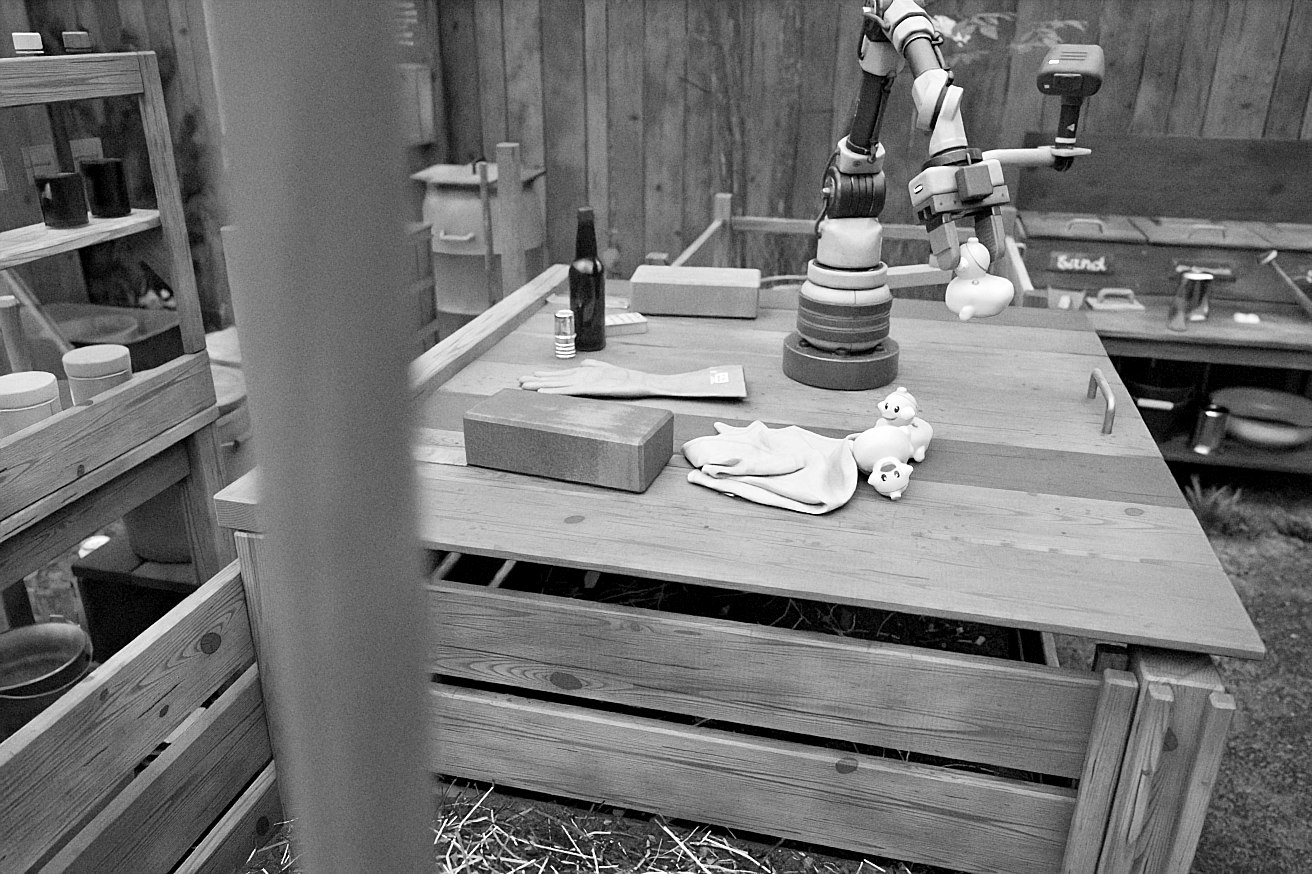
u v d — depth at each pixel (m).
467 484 1.197
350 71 0.167
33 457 1.368
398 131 0.180
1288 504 3.307
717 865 1.036
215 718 1.130
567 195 4.173
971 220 3.826
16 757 0.864
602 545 1.063
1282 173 3.429
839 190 1.434
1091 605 0.960
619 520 1.115
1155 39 3.456
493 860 1.018
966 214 1.187
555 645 1.101
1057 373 1.583
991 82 3.632
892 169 3.825
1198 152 3.466
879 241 1.478
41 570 2.867
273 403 0.188
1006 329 1.801
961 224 3.840
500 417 1.204
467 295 3.307
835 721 1.049
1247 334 3.011
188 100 4.432
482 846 1.039
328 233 0.175
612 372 1.497
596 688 1.110
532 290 1.942
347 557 0.202
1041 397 1.482
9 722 1.819
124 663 0.982
